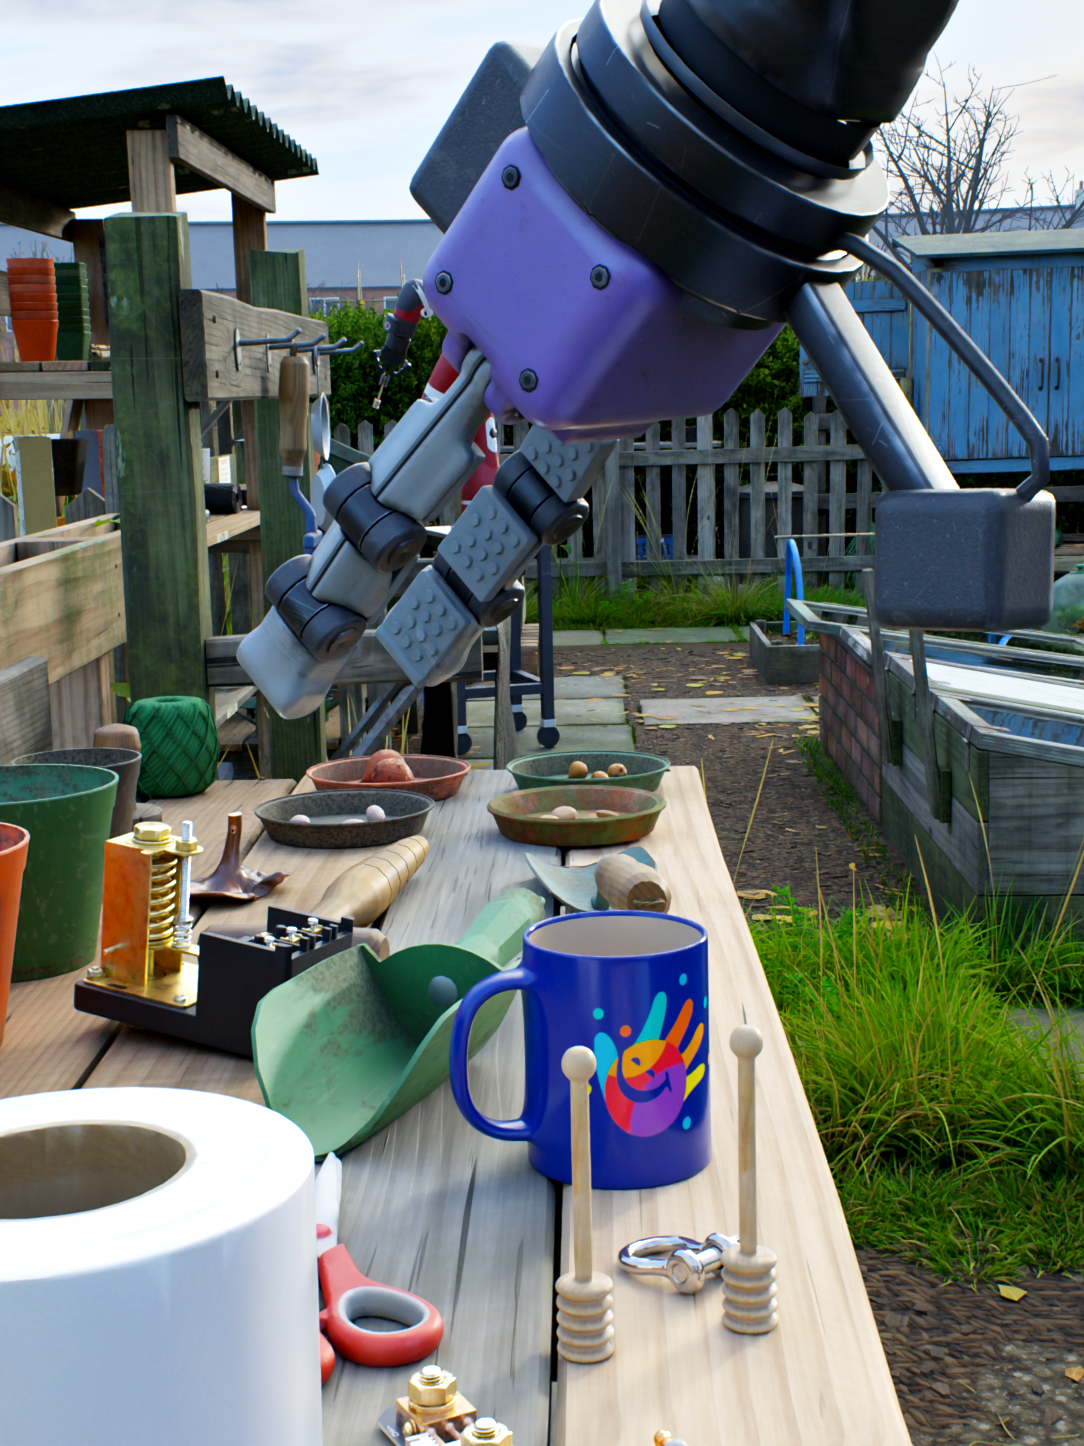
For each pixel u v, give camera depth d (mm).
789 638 8630
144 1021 1124
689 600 10267
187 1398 600
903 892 4718
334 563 423
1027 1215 2878
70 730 2524
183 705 1807
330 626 427
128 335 1978
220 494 4954
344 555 421
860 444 375
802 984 3701
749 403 12086
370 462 419
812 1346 768
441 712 2377
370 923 1356
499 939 1117
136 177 3899
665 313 381
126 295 1973
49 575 2204
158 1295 591
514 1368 750
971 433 10073
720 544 12208
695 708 7514
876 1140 3079
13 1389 582
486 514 461
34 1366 581
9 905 1107
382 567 417
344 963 1067
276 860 1560
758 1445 700
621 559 10547
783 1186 906
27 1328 580
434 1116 1002
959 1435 2359
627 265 372
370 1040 1058
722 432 12149
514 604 475
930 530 361
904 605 365
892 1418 718
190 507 2001
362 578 424
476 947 1099
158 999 1123
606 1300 760
